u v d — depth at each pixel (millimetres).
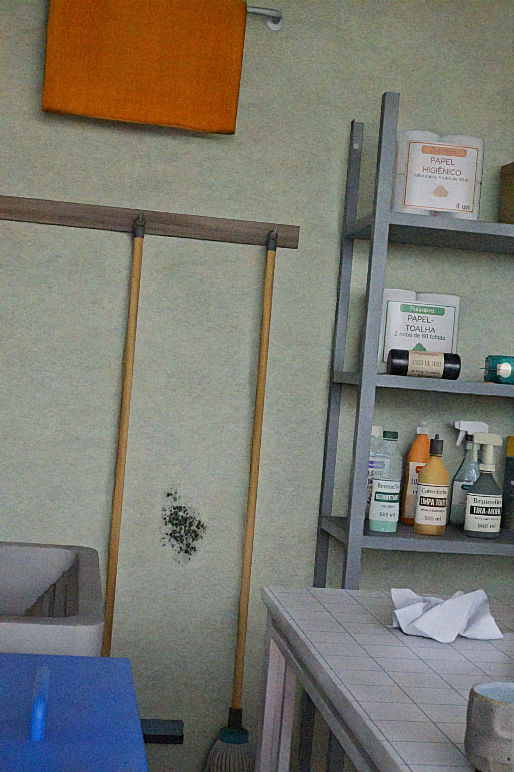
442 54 2872
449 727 1070
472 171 2627
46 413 2743
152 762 2805
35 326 2734
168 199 2775
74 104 2639
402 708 1120
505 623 1574
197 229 2770
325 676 1246
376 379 2533
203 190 2788
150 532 2789
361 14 2837
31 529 2745
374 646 1373
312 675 1403
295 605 1579
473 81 2886
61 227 2737
